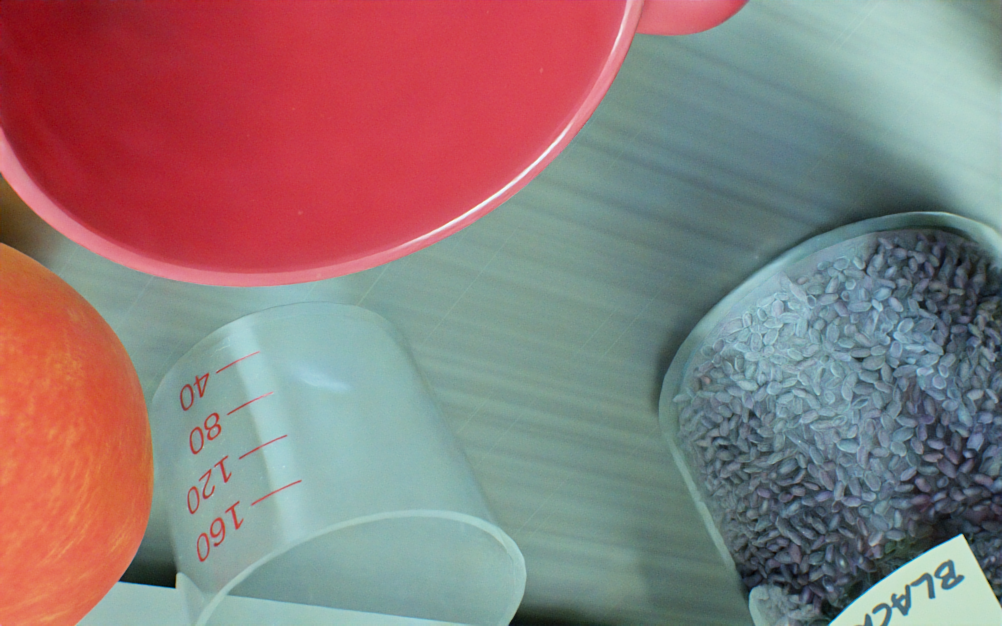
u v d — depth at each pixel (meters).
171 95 0.262
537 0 0.250
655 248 0.417
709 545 0.515
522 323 0.421
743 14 0.373
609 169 0.393
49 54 0.250
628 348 0.440
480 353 0.423
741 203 0.415
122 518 0.323
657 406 0.460
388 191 0.252
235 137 0.260
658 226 0.412
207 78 0.268
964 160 0.430
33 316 0.310
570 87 0.241
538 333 0.425
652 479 0.483
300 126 0.263
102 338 0.326
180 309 0.382
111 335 0.332
